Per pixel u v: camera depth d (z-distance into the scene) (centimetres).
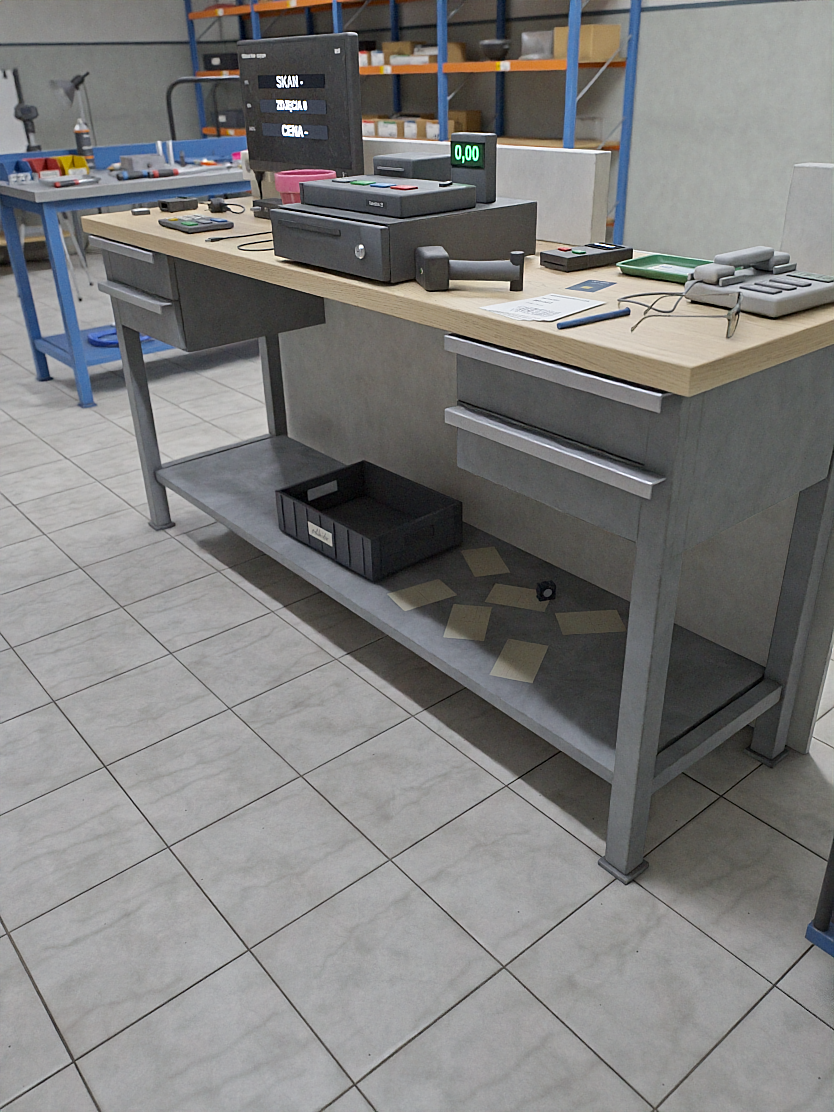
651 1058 133.5
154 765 193.1
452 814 178.0
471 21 554.2
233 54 689.8
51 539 288.9
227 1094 130.5
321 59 211.7
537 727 171.3
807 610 171.5
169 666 225.2
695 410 122.9
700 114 459.6
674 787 183.0
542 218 194.5
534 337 132.8
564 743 166.5
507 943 151.6
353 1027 139.1
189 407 399.4
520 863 166.7
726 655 188.2
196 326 236.2
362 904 159.5
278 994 144.4
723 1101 127.7
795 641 173.4
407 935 153.5
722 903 157.6
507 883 162.7
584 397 133.1
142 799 184.1
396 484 247.7
